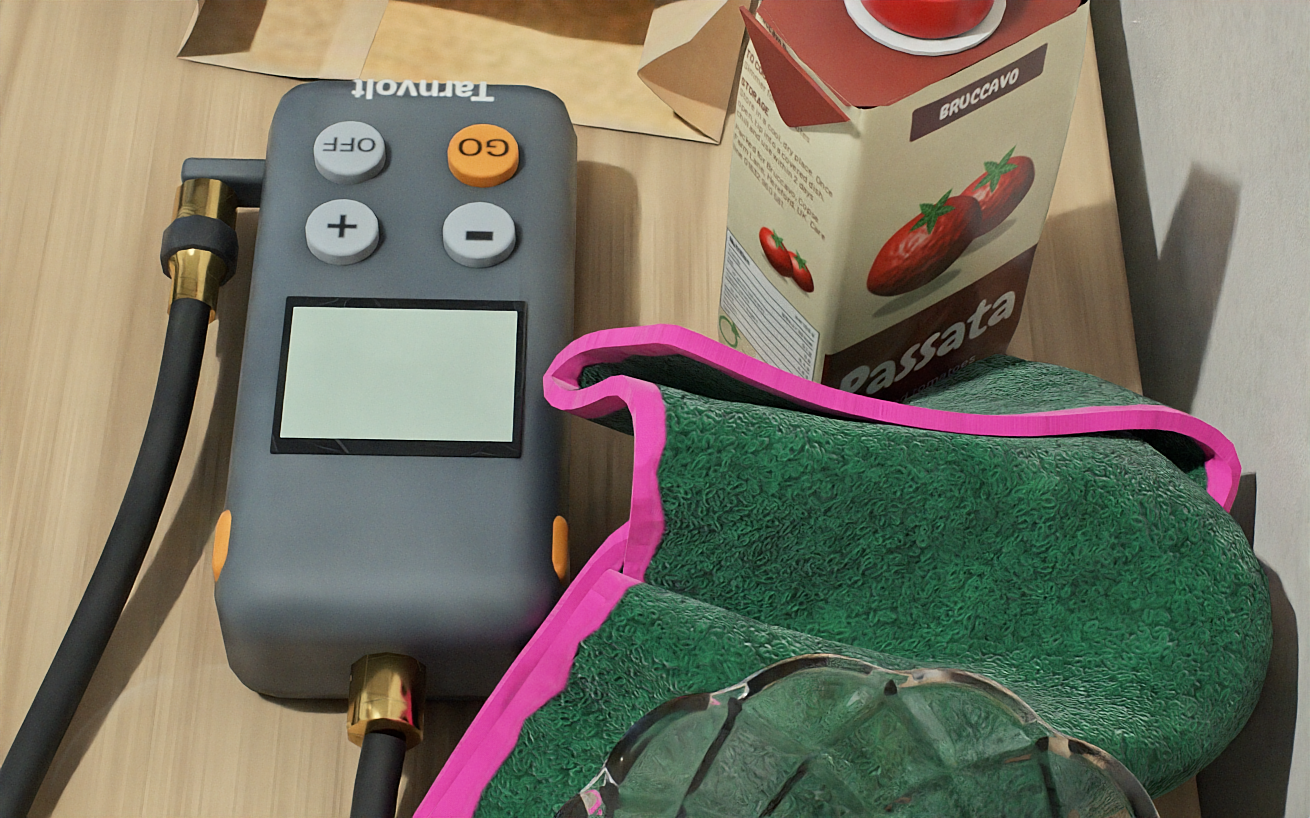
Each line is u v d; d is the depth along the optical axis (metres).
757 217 0.533
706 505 0.490
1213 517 0.511
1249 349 0.566
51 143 0.627
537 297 0.553
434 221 0.563
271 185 0.572
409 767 0.531
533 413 0.535
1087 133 0.641
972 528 0.501
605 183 0.626
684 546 0.495
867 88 0.483
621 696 0.478
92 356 0.590
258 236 0.569
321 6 0.655
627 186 0.625
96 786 0.526
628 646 0.471
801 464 0.490
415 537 0.514
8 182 0.619
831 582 0.502
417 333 0.543
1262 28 0.560
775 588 0.501
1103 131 0.642
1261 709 0.551
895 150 0.493
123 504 0.543
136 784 0.526
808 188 0.507
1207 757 0.496
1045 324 0.605
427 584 0.509
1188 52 0.630
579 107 0.639
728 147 0.634
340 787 0.528
